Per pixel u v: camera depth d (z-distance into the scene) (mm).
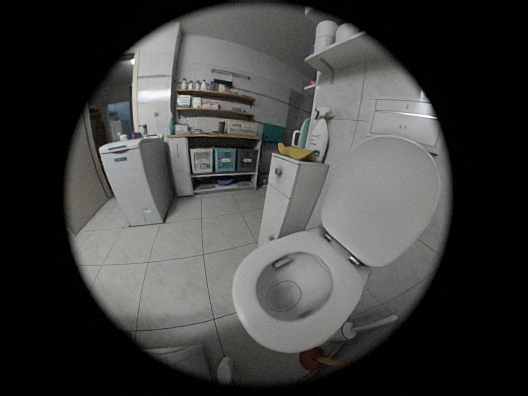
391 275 224
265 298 380
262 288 396
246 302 219
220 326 359
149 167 742
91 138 612
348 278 272
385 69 149
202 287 531
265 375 172
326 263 342
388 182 237
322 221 485
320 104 447
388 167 232
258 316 190
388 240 230
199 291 504
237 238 947
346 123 362
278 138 1898
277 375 171
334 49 199
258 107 1633
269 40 850
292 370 186
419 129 134
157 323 275
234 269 685
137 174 644
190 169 1323
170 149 1046
